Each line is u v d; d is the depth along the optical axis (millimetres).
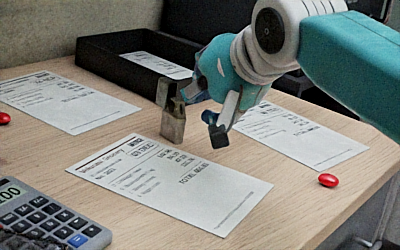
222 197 683
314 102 1528
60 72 985
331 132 923
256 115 939
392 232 1622
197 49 1068
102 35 1057
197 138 827
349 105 452
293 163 800
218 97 617
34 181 651
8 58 966
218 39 619
